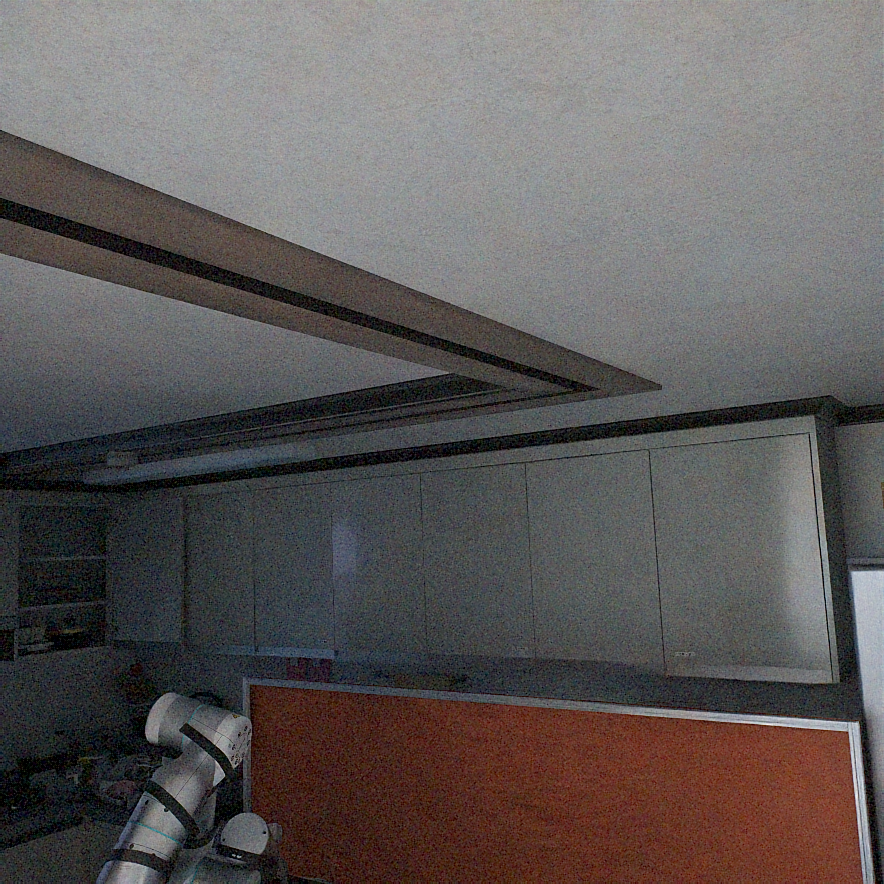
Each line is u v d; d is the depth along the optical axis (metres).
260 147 0.799
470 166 0.857
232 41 0.633
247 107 0.727
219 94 0.704
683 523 2.639
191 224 0.943
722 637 2.546
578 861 2.172
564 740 2.219
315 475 3.517
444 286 1.247
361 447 3.137
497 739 2.341
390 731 2.547
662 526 2.676
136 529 4.080
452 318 1.374
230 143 0.789
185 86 0.690
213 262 1.067
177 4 0.588
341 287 1.189
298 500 3.559
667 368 1.917
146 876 1.401
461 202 0.946
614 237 1.075
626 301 1.365
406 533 3.232
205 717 1.574
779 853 1.905
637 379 1.983
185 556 3.930
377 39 0.638
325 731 2.685
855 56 0.688
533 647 2.895
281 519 3.606
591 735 2.185
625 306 1.394
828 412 2.529
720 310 1.444
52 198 0.861
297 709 2.756
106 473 3.457
